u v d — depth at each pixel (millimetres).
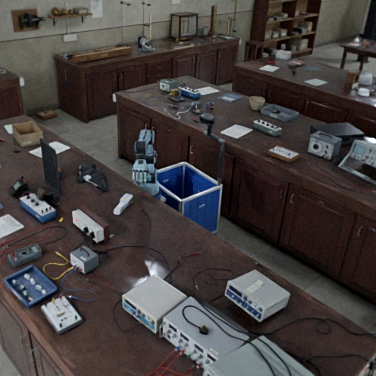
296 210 3865
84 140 6229
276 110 5033
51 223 2957
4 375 2943
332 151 3905
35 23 6377
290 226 3971
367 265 3505
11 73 5907
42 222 2943
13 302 2350
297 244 3976
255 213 4244
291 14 10238
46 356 2222
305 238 3885
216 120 4700
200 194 3768
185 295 2283
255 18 9716
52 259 2639
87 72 6446
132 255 2701
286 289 2496
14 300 2342
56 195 3126
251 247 4254
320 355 2105
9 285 2387
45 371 2330
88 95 6595
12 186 3270
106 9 7149
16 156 3787
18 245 2741
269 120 4763
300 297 2445
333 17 12160
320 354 2116
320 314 2341
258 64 6800
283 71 6507
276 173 3913
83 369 1992
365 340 2201
